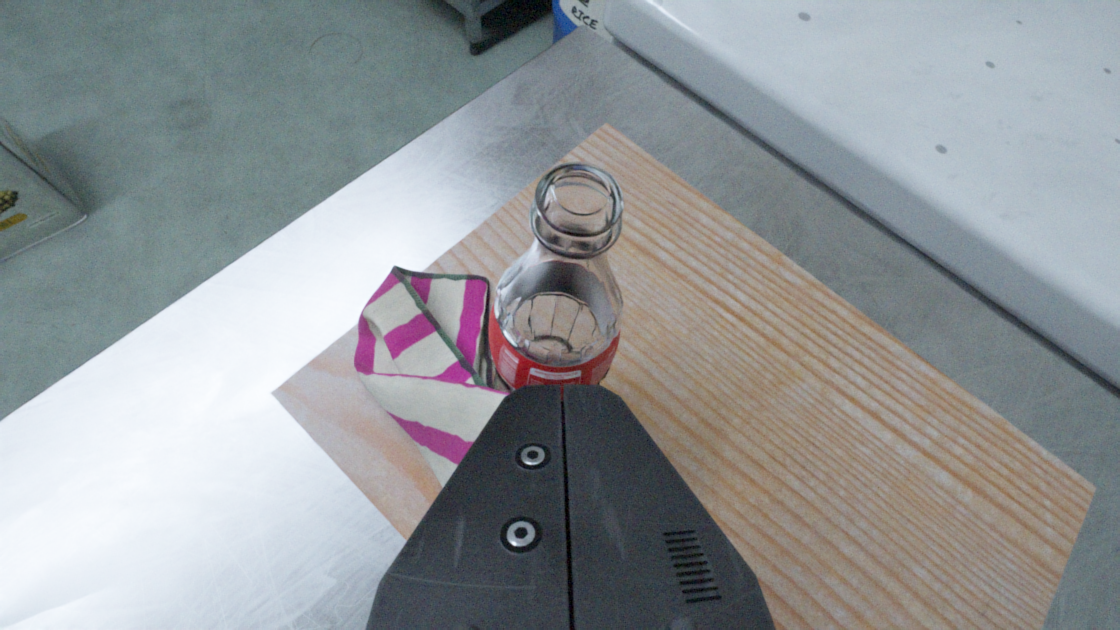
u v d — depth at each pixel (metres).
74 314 1.136
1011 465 0.298
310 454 0.265
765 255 0.341
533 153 0.359
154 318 0.286
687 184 0.359
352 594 0.242
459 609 0.091
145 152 1.322
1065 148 0.397
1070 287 0.352
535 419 0.133
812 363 0.312
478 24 1.490
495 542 0.102
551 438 0.127
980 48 0.437
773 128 0.423
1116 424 0.316
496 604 0.092
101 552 0.239
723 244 0.341
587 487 0.114
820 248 0.349
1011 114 0.407
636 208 0.346
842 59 0.415
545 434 0.128
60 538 0.240
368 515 0.256
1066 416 0.315
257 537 0.248
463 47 1.582
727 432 0.290
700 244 0.340
